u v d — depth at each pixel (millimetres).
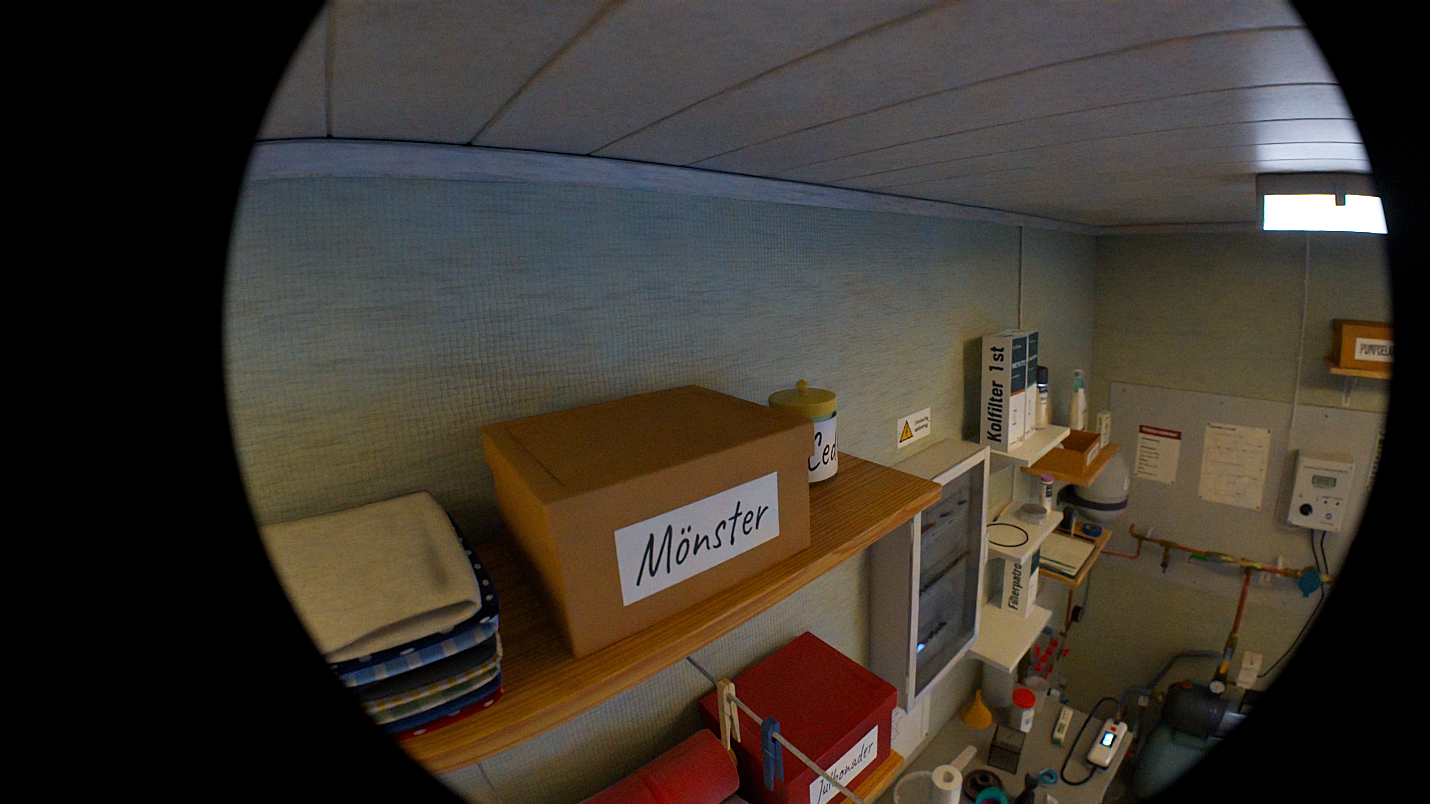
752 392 734
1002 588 1495
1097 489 1707
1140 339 1819
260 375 348
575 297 546
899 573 926
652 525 367
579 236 544
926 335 1060
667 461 378
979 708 1309
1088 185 837
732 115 417
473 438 481
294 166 346
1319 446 1413
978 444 1102
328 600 261
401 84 288
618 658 337
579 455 397
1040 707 1340
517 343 506
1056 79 336
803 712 660
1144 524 1845
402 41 231
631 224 586
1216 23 231
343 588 276
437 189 442
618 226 575
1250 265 1539
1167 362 1760
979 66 316
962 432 1208
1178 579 1763
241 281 331
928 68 321
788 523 463
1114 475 1685
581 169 525
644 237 598
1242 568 1599
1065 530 1664
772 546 452
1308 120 373
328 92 282
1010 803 1046
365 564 307
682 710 682
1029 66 314
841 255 850
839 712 658
